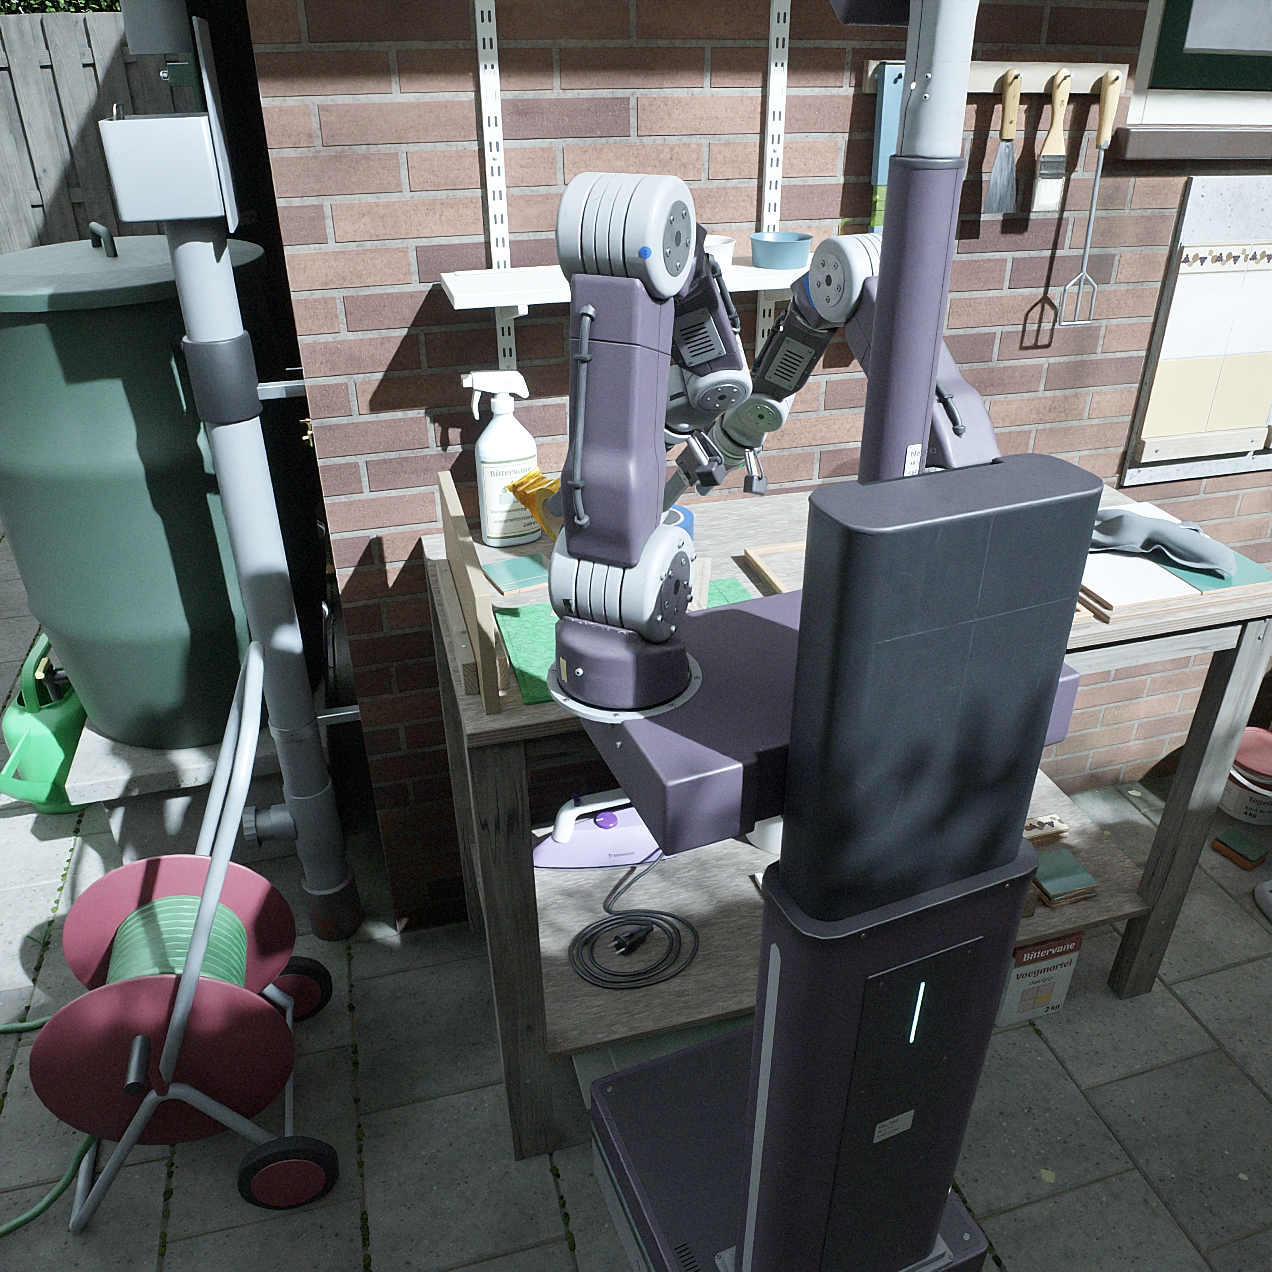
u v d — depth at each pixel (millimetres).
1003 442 1894
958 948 930
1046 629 797
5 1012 1882
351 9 1296
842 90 1512
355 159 1381
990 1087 1744
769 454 1773
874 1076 979
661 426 850
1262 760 2300
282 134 1343
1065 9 1541
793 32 1454
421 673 1793
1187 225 1766
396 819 1928
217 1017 1421
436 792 1923
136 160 1298
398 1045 1828
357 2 1294
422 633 1756
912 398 772
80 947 1598
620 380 795
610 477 822
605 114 1440
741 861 1903
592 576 874
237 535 1614
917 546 705
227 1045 1451
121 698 1960
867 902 871
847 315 1087
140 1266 1479
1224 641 1509
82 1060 1392
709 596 1468
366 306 1477
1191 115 1713
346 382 1521
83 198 5413
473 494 1661
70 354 1631
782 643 1023
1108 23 1569
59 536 1767
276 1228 1533
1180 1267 1469
